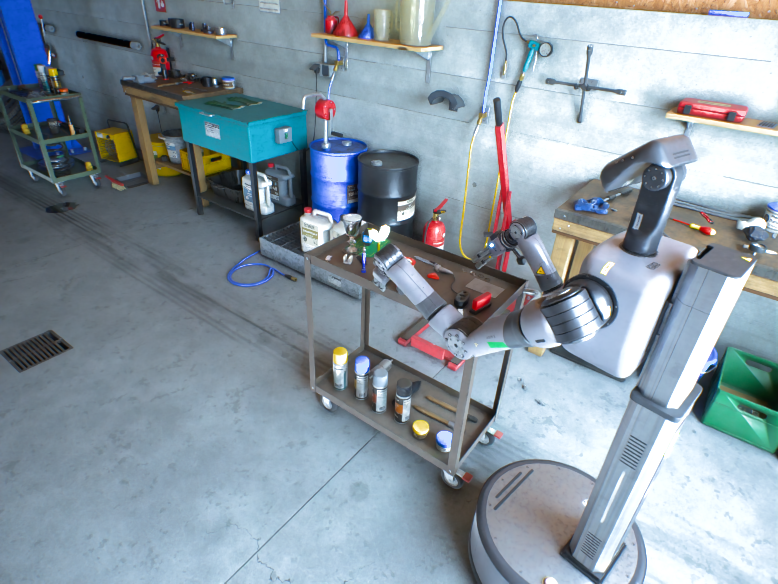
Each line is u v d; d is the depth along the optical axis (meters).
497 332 1.140
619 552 1.494
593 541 1.382
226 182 4.095
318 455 2.064
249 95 4.045
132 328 2.723
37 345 2.561
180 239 3.654
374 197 3.141
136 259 3.369
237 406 2.273
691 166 2.401
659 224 1.029
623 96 2.452
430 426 2.058
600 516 1.333
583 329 0.968
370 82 3.301
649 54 2.319
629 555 1.495
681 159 0.967
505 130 2.880
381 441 2.144
